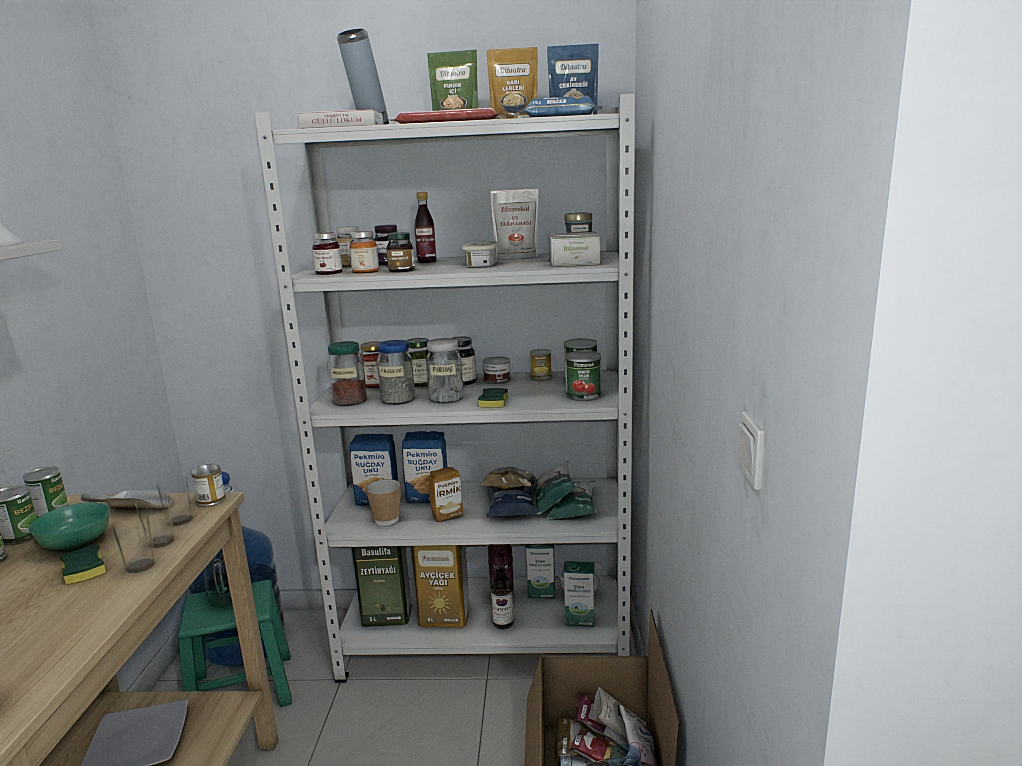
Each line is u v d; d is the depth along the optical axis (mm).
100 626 1247
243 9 1984
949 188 547
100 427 1994
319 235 1852
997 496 622
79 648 1190
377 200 2126
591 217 2005
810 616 744
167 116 2079
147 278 2229
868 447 613
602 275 1776
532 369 2160
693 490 1339
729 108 1008
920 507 628
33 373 1740
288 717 2052
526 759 1719
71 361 1880
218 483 1696
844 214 632
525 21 1963
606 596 2336
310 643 2374
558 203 2107
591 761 1732
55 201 1835
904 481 621
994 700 686
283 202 2140
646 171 1832
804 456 749
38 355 1759
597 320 2209
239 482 2432
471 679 2173
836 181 648
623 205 1719
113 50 2030
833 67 647
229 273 2213
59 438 1826
